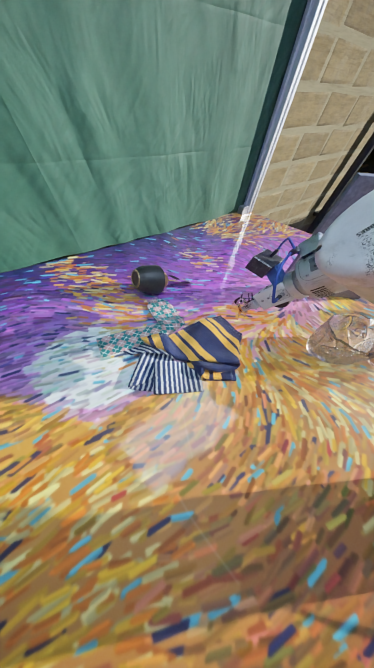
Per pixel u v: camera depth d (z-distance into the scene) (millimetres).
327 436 365
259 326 531
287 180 1248
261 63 621
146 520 282
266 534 281
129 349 452
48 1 354
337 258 169
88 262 672
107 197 623
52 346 451
